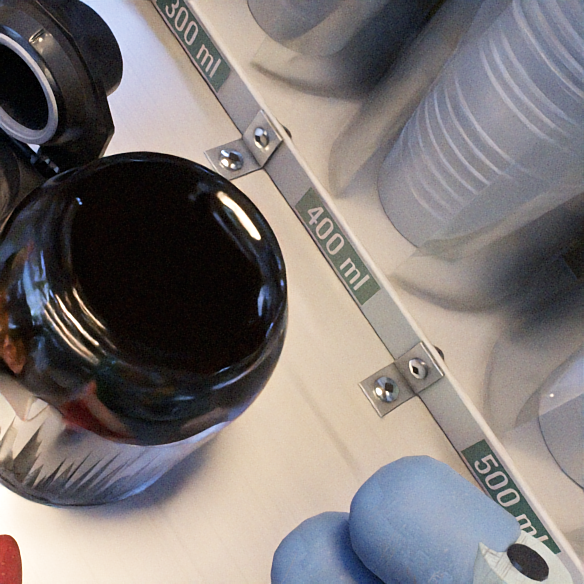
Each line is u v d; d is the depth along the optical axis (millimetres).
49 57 280
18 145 317
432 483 107
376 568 108
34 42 279
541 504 360
